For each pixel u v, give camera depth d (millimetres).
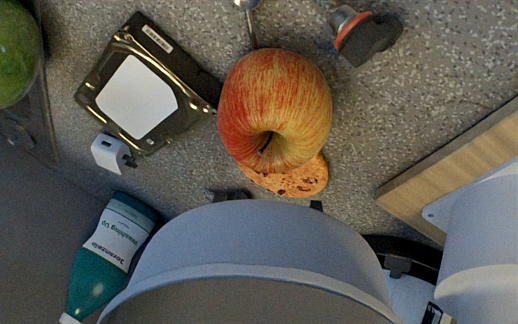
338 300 73
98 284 535
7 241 604
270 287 72
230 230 110
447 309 303
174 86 334
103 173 594
